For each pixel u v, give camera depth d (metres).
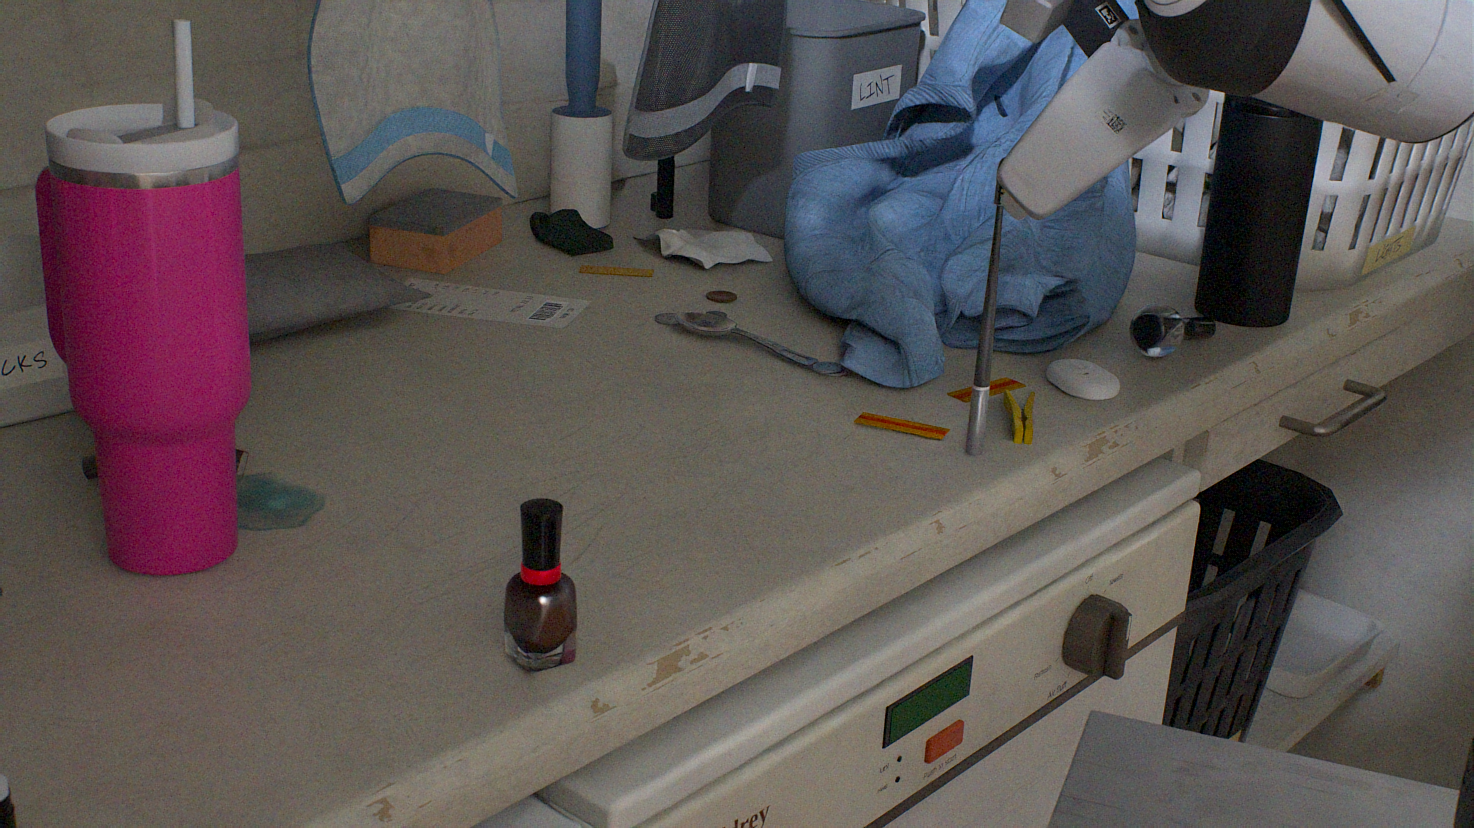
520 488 1.070
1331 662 1.796
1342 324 1.461
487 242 1.511
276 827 0.744
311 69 1.099
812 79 1.523
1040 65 1.434
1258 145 1.367
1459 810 0.683
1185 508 1.285
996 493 1.107
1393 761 1.965
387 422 1.155
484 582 0.956
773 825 0.974
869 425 1.190
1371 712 1.968
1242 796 0.871
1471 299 1.699
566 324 1.346
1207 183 1.620
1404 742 1.951
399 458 1.103
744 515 1.050
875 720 1.026
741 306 1.409
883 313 1.288
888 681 1.037
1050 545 1.160
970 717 1.114
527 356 1.281
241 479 1.062
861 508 1.066
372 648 0.885
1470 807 0.670
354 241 1.521
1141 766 0.892
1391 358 1.570
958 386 1.266
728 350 1.313
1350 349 1.477
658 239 1.570
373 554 0.980
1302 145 1.366
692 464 1.115
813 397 1.232
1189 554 1.303
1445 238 1.698
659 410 1.197
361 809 0.765
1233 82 0.791
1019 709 1.163
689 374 1.263
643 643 0.903
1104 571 1.202
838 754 1.006
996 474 1.123
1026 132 0.941
